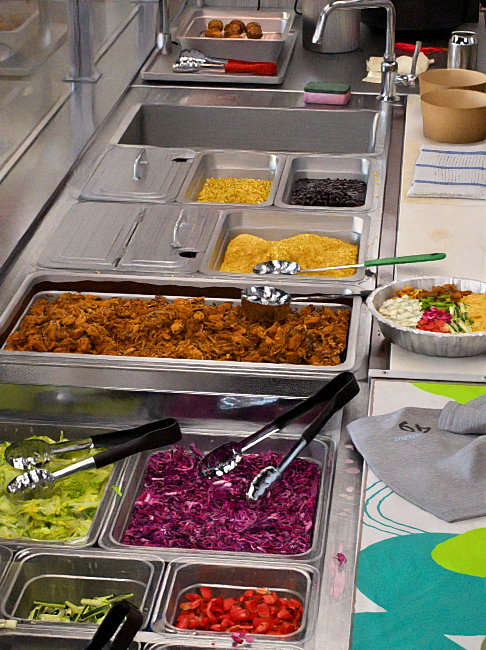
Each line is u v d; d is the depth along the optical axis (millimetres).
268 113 3506
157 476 2128
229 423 2192
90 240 2704
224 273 2583
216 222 2809
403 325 2295
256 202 3039
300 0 4444
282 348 2333
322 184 3151
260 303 2520
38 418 2221
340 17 3935
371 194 2956
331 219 2851
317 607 1792
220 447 2124
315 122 3502
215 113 3519
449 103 3359
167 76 3687
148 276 2568
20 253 2668
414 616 1653
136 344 2380
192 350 2345
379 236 2753
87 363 2263
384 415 2069
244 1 4462
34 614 1868
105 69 3752
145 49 3937
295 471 2147
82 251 2655
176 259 2623
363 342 2334
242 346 2392
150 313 2478
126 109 3490
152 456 2159
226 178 3196
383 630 1629
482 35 4161
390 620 1646
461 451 1931
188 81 3714
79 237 2717
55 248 2674
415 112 3472
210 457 2130
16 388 2207
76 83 3632
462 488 1893
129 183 2989
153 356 2329
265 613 1811
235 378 2220
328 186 3130
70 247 2672
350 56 3945
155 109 3531
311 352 2349
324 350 2337
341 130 3503
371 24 4135
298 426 2182
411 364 2261
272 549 1955
